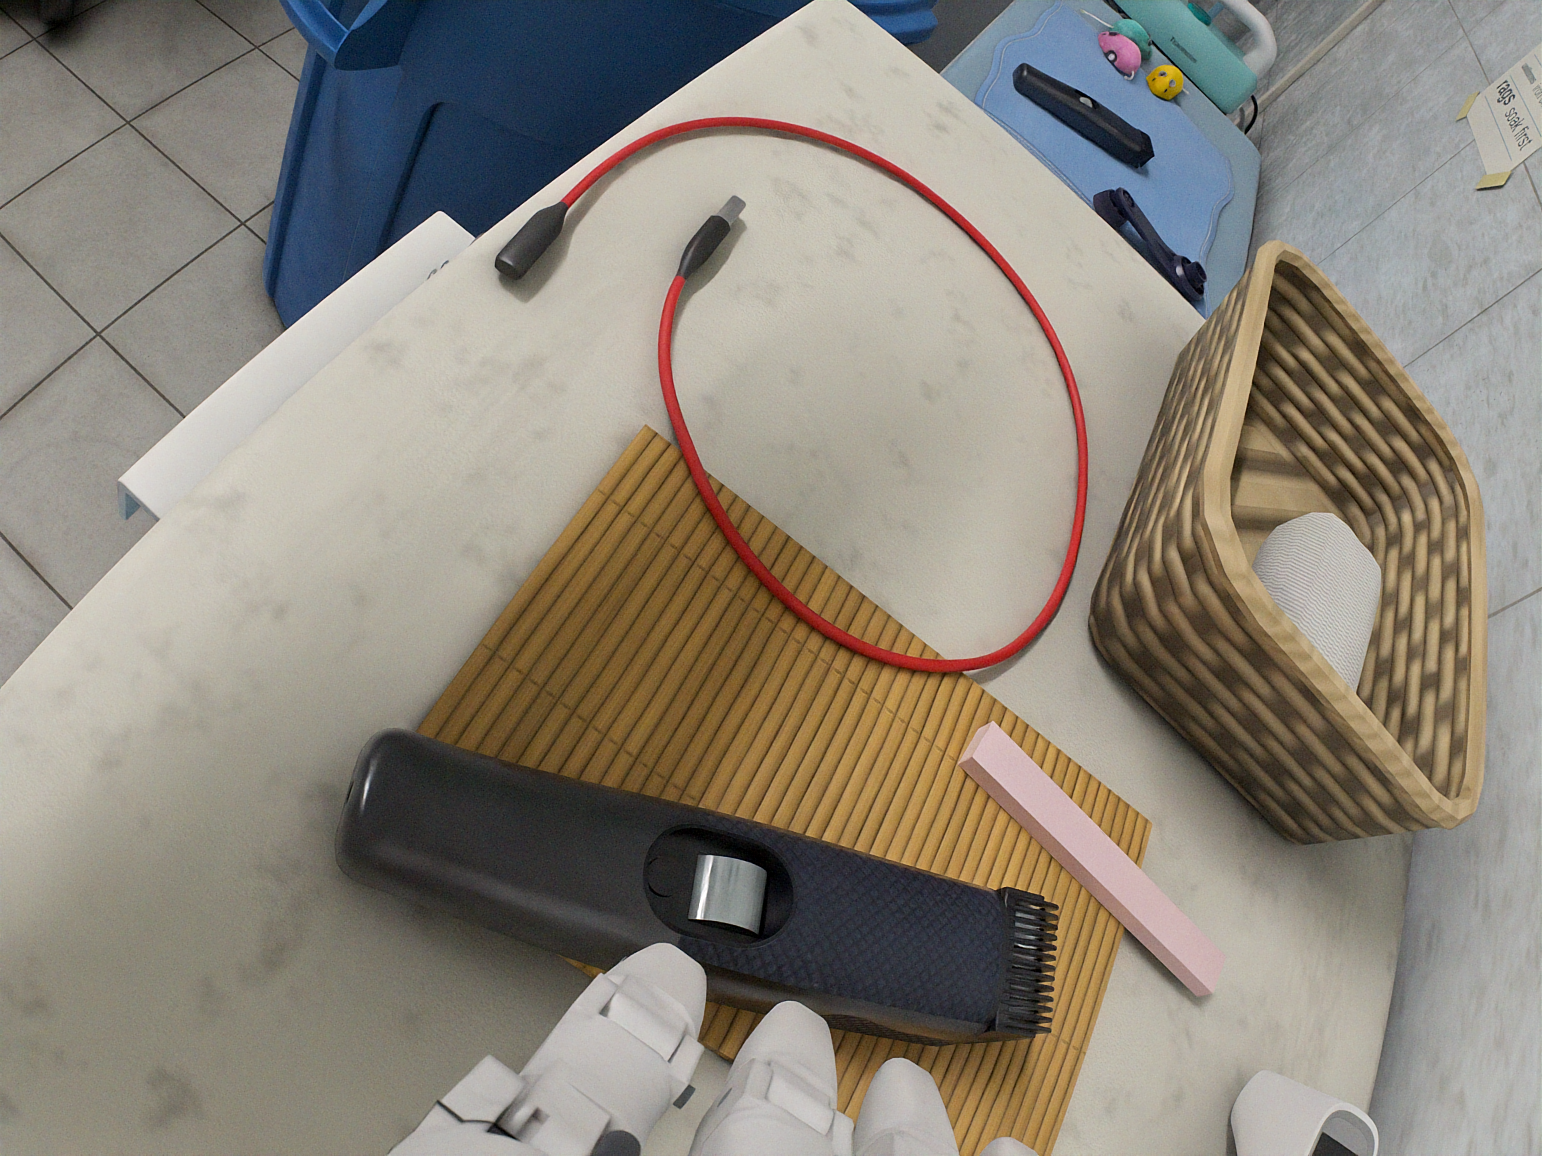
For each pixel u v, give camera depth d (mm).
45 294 1276
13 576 1116
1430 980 365
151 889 191
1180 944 302
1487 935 353
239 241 1471
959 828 290
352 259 1214
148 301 1357
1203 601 303
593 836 212
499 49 923
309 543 242
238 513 235
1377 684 396
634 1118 86
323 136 1143
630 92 965
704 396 319
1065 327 429
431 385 276
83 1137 160
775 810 266
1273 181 1276
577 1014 102
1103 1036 288
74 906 181
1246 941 333
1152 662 333
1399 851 401
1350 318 426
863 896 231
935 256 406
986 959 239
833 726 285
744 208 365
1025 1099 261
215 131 1527
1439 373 659
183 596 221
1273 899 348
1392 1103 337
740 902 220
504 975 221
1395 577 434
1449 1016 343
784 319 350
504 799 209
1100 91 1114
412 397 272
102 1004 175
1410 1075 339
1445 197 801
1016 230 445
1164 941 299
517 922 206
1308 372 449
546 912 204
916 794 288
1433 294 730
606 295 318
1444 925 379
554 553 268
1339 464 465
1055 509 375
